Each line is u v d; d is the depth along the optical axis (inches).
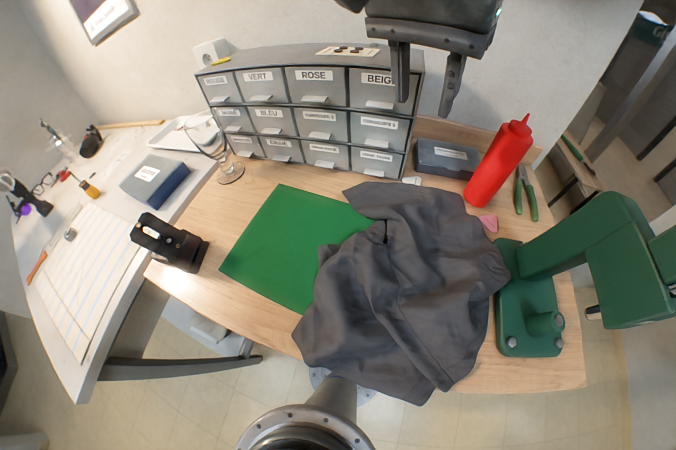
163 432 20.81
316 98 10.72
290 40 14.26
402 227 11.28
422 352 8.33
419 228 12.03
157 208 13.31
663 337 17.16
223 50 14.78
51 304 6.81
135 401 22.90
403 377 7.68
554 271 8.01
